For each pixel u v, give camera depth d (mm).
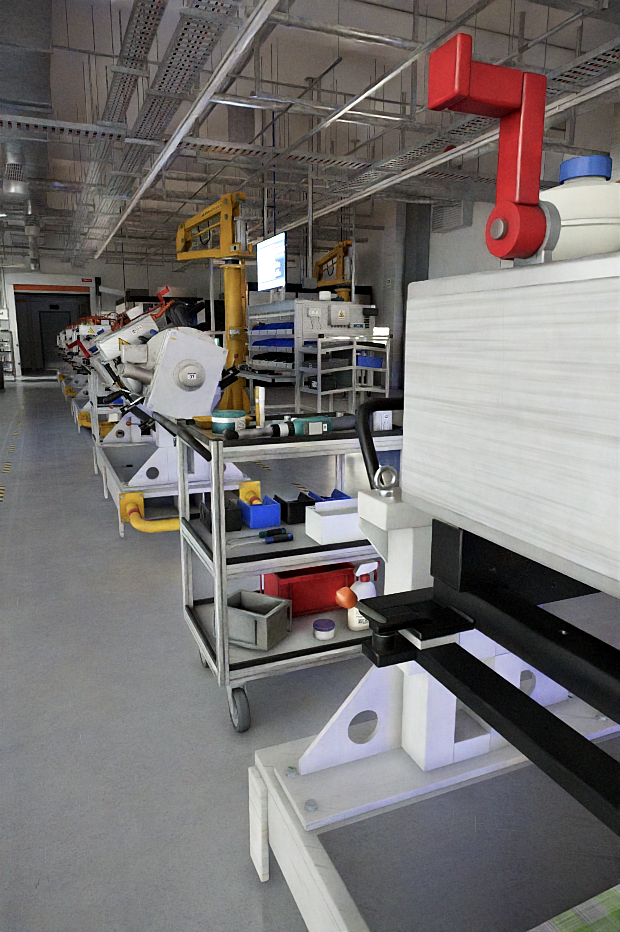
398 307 14087
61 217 13077
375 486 1218
